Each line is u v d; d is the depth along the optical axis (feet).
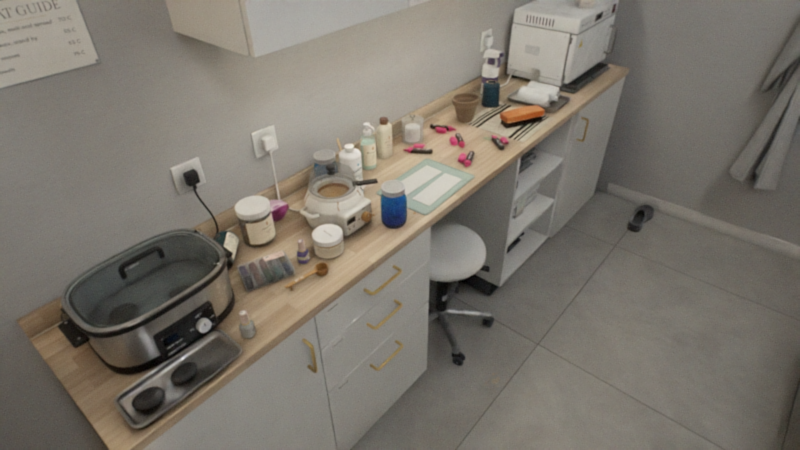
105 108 3.769
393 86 6.252
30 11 3.206
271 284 4.376
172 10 3.791
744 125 8.300
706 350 7.214
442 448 6.122
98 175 3.918
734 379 6.822
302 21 3.541
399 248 4.833
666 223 9.621
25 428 4.273
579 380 6.853
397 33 5.933
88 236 4.042
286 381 4.283
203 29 3.624
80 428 4.685
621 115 9.550
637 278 8.428
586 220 9.757
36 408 4.277
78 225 3.949
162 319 3.529
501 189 6.906
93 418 3.379
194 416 3.579
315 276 4.445
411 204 5.295
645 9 8.458
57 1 3.292
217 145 4.630
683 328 7.546
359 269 4.505
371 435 6.278
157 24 3.823
